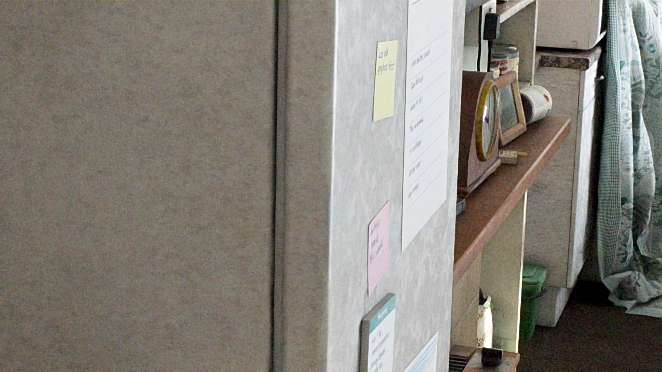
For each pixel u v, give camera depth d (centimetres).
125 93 135.1
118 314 140.7
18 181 140.5
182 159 135.0
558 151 507.7
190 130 134.1
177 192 135.9
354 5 133.2
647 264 561.5
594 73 523.3
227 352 138.2
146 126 135.3
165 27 132.5
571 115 503.5
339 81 131.0
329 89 129.6
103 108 136.1
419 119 161.4
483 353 304.7
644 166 544.4
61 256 141.0
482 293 427.9
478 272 336.3
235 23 130.4
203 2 130.8
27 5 136.0
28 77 137.7
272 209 134.1
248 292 136.1
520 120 312.4
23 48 137.1
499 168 282.5
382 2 142.3
